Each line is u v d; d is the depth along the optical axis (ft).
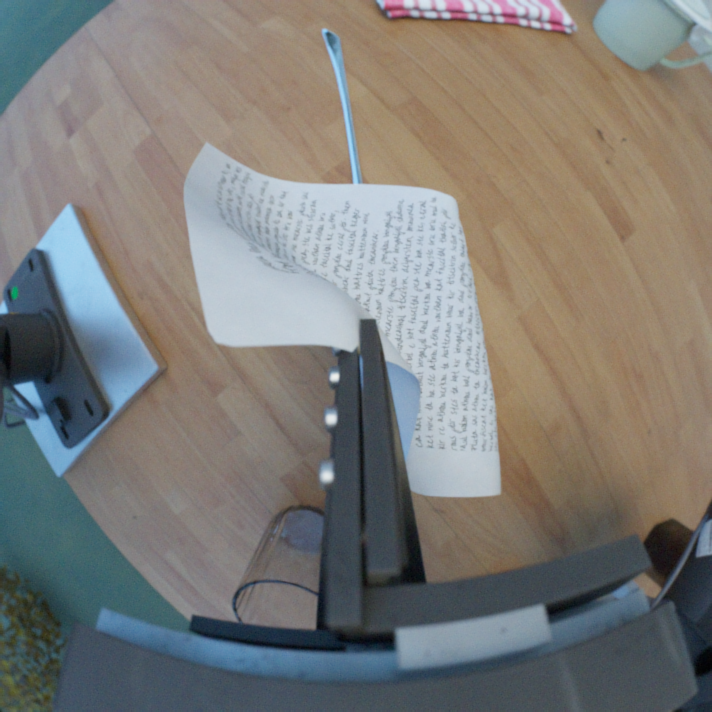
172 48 0.722
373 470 0.181
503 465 0.833
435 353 0.707
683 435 0.833
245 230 0.525
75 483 0.845
